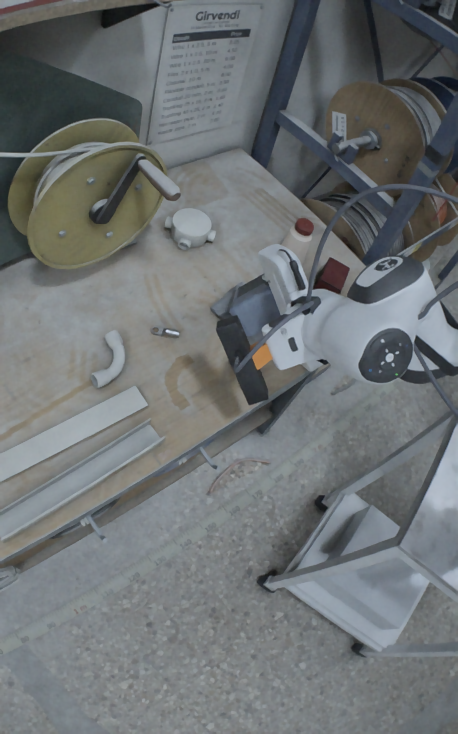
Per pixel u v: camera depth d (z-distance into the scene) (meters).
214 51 0.877
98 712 1.232
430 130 0.950
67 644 1.336
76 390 0.831
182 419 0.826
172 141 1.061
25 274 0.936
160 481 1.468
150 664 1.331
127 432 0.805
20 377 0.831
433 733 1.197
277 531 1.585
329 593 1.284
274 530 1.586
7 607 1.370
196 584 1.476
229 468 1.671
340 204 1.408
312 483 1.680
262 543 1.561
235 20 0.824
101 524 1.385
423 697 1.283
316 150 1.043
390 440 1.792
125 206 0.803
